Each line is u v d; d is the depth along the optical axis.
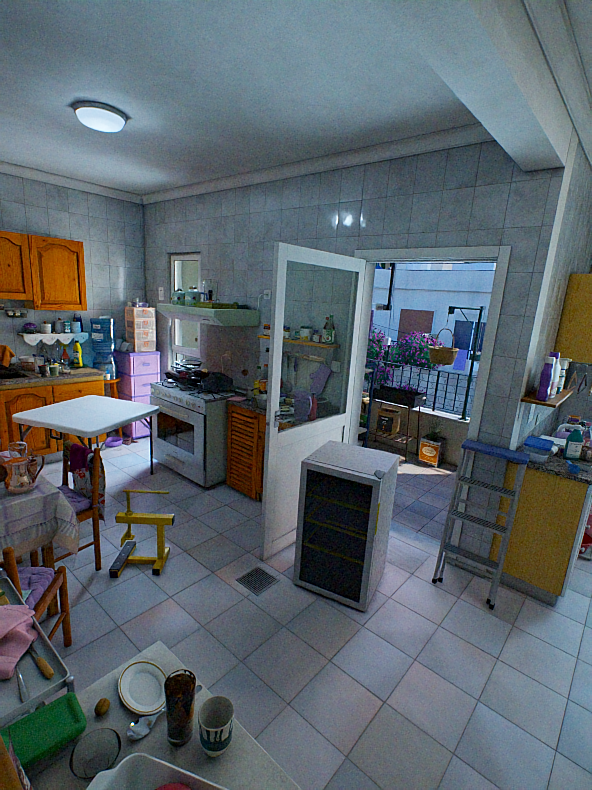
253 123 2.572
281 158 3.191
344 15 1.545
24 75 2.151
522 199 2.335
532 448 2.631
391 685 1.970
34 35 1.795
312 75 1.975
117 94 2.299
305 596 2.521
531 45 1.453
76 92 2.306
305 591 2.564
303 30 1.647
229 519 3.325
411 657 2.135
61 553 2.778
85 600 2.380
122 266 4.827
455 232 2.598
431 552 3.052
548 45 1.538
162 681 1.069
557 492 2.457
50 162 3.689
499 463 2.620
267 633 2.227
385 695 1.917
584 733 1.801
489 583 2.748
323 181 3.186
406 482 4.225
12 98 2.434
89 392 4.240
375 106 2.248
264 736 1.706
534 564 2.599
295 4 1.504
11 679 1.087
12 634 1.188
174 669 1.118
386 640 2.231
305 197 3.318
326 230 3.231
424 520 3.501
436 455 4.631
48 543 2.155
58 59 1.976
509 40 1.299
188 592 2.493
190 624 2.255
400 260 2.906
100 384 4.310
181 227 4.447
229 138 2.847
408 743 1.714
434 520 3.512
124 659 2.017
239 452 3.698
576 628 2.402
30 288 3.918
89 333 4.697
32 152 3.435
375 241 2.969
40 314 4.285
